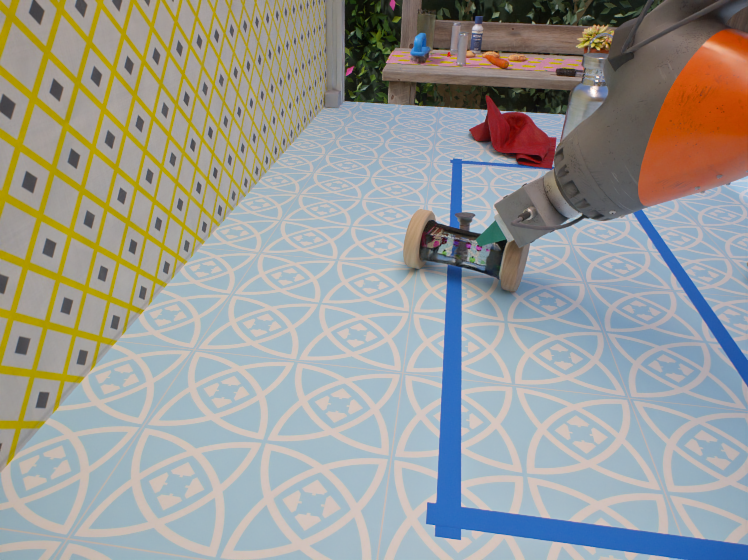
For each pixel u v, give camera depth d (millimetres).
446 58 1982
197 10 677
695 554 381
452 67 1837
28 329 440
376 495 416
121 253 561
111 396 499
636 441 469
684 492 425
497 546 382
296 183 963
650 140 465
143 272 608
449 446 459
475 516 402
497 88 3066
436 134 1246
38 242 442
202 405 492
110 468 430
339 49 1392
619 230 832
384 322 609
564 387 525
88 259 508
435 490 421
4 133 397
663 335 603
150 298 628
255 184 952
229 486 419
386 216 853
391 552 376
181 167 674
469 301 651
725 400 516
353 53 3045
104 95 509
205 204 754
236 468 434
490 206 898
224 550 374
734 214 897
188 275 685
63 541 377
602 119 506
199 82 701
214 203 784
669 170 468
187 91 671
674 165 462
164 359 545
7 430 427
